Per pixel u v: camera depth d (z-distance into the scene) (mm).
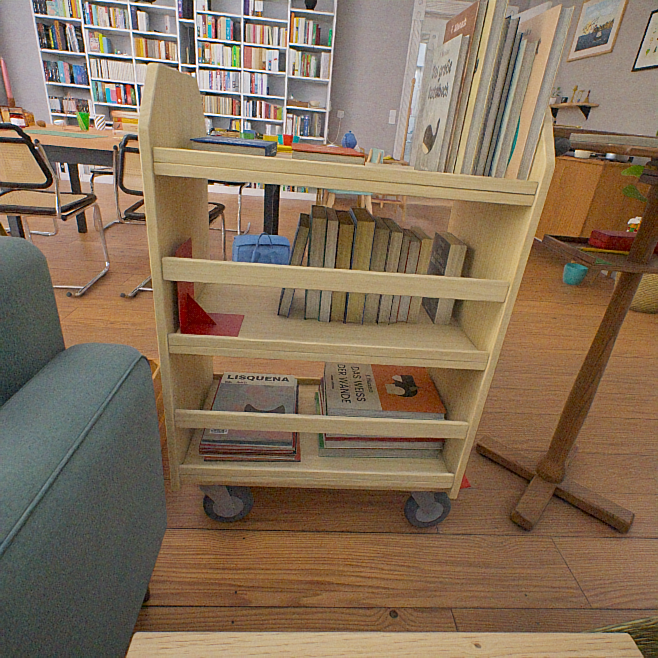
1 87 5186
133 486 630
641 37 3358
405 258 924
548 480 1246
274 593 936
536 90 686
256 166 675
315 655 350
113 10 4635
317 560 1015
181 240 853
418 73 10740
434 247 1031
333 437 1017
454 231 1081
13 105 2498
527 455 1422
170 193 763
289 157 973
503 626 915
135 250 3031
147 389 667
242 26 4742
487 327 864
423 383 1128
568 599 983
